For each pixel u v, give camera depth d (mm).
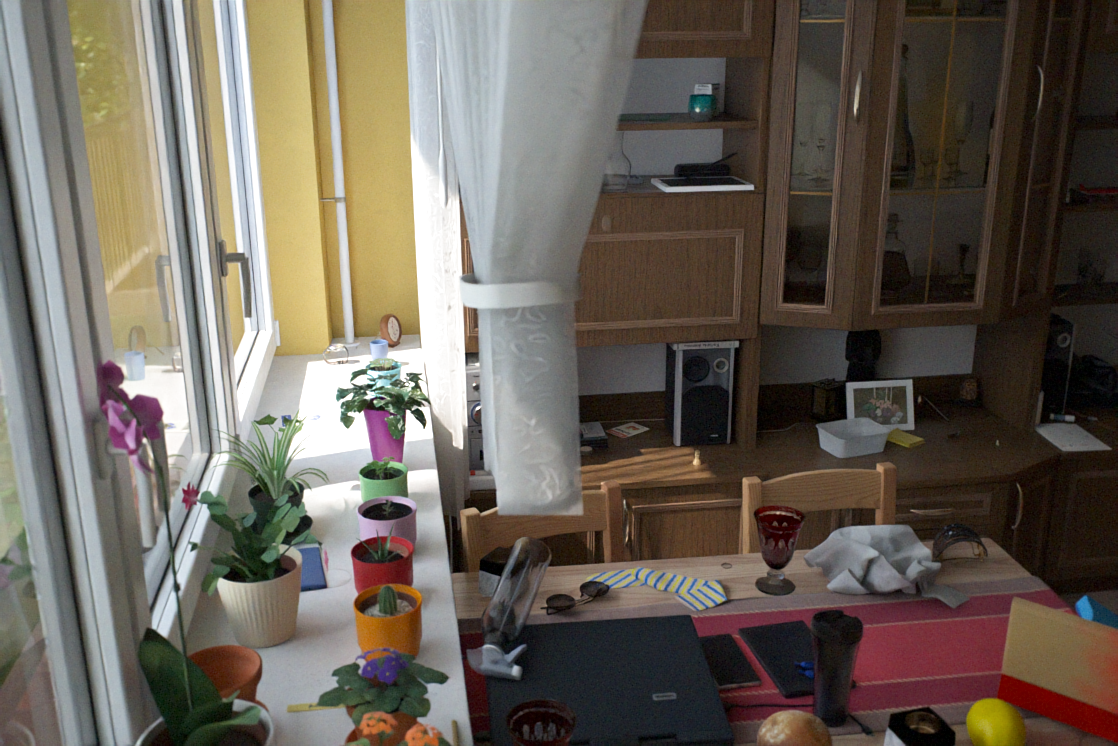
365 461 2356
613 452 3253
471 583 2009
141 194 1644
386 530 1887
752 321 3119
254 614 1626
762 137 2978
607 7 704
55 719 1514
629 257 3007
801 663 1719
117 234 1486
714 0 2831
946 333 3617
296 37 2846
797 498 2235
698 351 3205
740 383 3259
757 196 3008
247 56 2747
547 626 1723
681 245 3018
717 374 3234
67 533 1191
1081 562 3362
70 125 1160
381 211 3233
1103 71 3421
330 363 3012
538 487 1170
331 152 3160
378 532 1888
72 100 1173
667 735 1521
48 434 1149
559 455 1098
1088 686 1531
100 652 1240
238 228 2674
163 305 1758
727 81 3228
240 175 2763
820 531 3107
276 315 3060
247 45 2742
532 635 1703
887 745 1517
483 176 1112
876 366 3616
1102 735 1552
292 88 2883
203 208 1987
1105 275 3640
